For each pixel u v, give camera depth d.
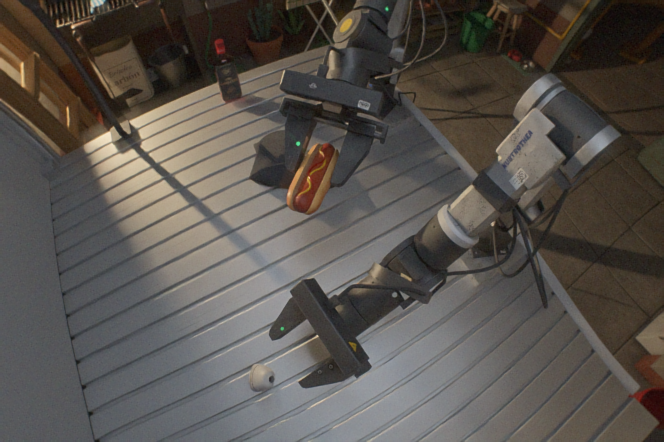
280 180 0.693
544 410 0.504
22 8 1.292
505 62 2.299
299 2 1.510
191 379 0.525
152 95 1.741
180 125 0.790
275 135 0.771
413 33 2.247
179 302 0.589
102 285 0.593
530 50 2.346
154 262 0.622
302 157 0.449
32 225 0.569
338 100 0.372
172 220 0.667
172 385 0.517
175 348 0.549
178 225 0.662
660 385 1.204
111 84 1.527
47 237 0.608
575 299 1.425
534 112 0.271
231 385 0.526
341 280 0.620
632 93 2.257
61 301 0.564
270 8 1.829
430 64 2.202
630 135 2.012
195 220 0.668
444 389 0.531
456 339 0.571
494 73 2.212
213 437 0.481
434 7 2.192
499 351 0.559
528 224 0.484
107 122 1.576
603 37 2.667
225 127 0.786
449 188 0.723
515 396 0.522
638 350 1.304
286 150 0.435
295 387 0.529
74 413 0.451
